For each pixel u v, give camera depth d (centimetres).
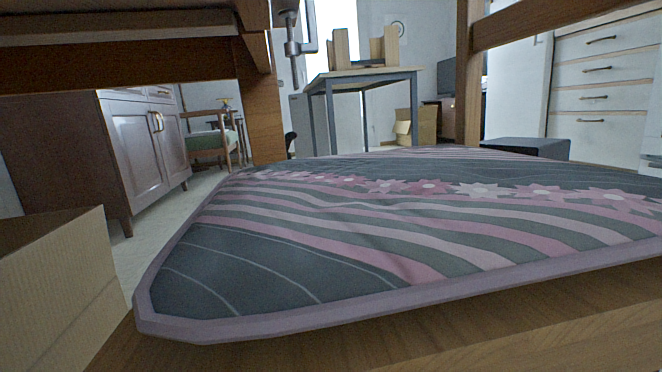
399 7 361.7
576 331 12.7
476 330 12.4
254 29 23.6
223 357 12.2
